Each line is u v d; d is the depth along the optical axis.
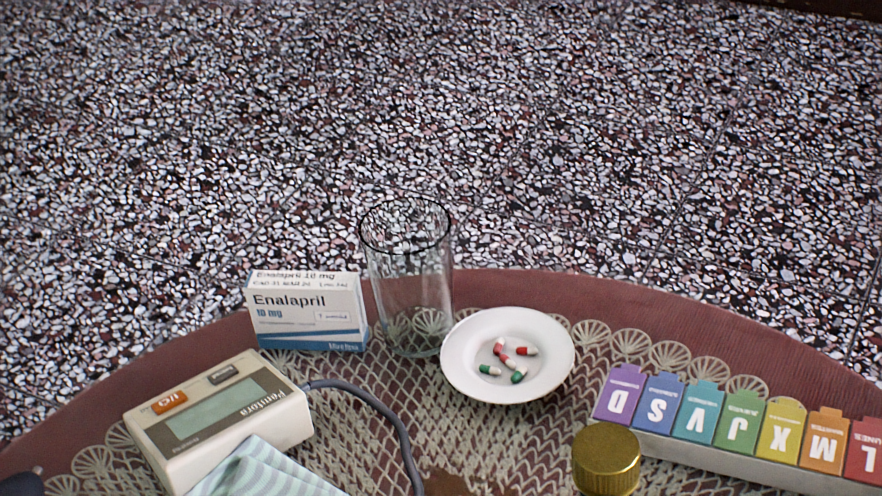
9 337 2.200
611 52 2.814
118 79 2.931
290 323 0.992
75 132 2.752
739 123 2.531
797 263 2.160
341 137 2.631
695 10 2.937
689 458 0.869
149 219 2.453
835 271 2.133
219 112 2.763
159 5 3.234
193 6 3.211
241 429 0.877
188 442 0.874
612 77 2.725
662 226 2.280
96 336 2.179
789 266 2.155
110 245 2.395
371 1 3.137
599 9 2.987
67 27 3.181
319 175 2.522
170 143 2.677
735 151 2.452
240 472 0.878
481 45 2.898
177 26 3.126
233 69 2.917
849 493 0.826
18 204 2.541
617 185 2.397
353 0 3.151
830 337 2.004
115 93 2.878
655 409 0.883
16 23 3.228
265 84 2.845
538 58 2.823
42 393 2.073
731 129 2.516
